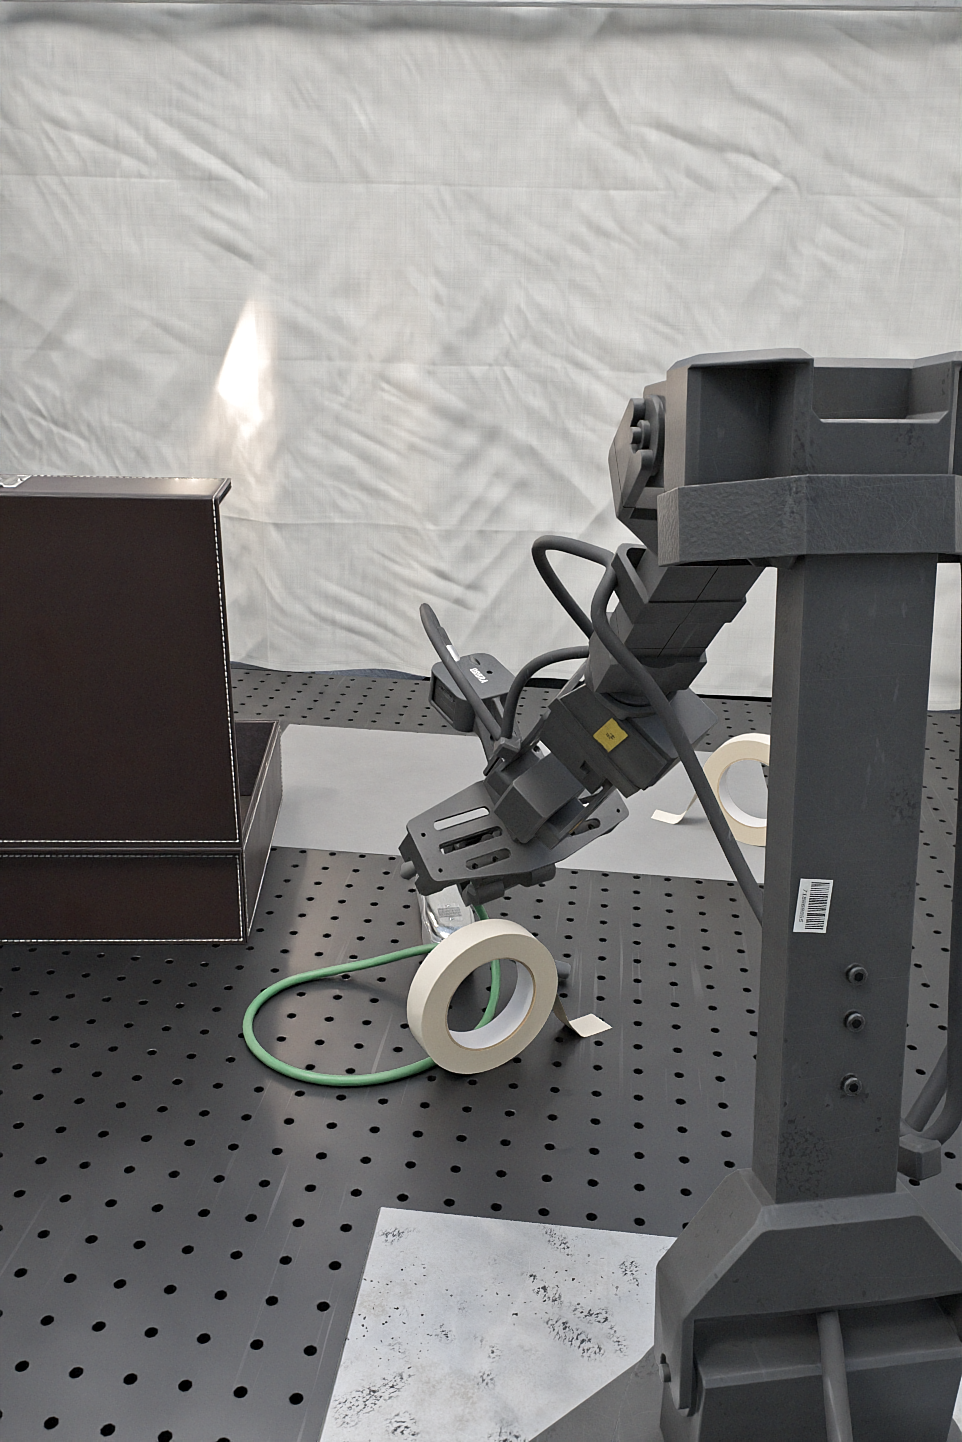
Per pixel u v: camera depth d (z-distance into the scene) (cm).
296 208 127.9
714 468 35.5
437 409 133.5
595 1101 73.5
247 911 88.8
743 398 35.2
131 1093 73.0
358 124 124.9
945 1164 69.2
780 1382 38.4
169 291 133.6
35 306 134.7
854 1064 37.6
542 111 123.2
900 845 36.4
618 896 96.9
